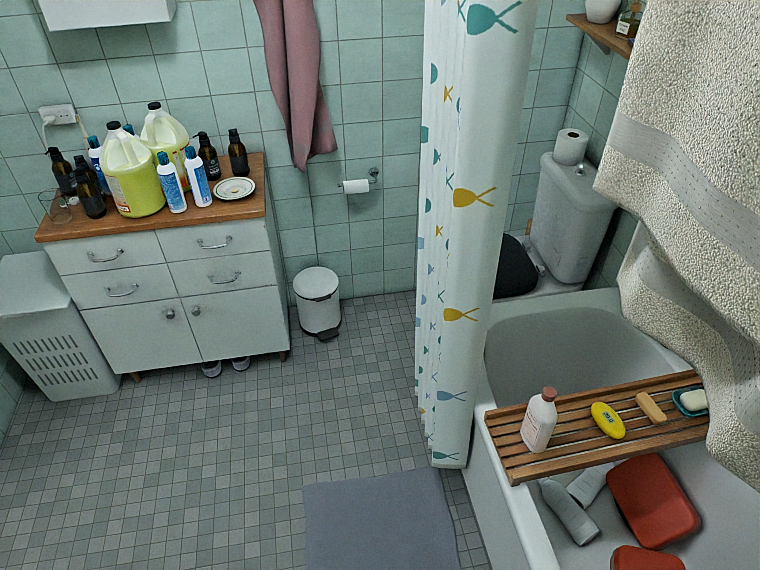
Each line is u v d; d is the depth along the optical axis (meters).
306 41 1.589
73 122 1.745
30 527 1.746
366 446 1.977
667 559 1.367
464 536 1.725
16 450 1.964
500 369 1.822
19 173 1.852
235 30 1.676
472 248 1.068
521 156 2.203
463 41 0.849
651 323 0.604
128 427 2.041
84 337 1.916
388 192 2.202
